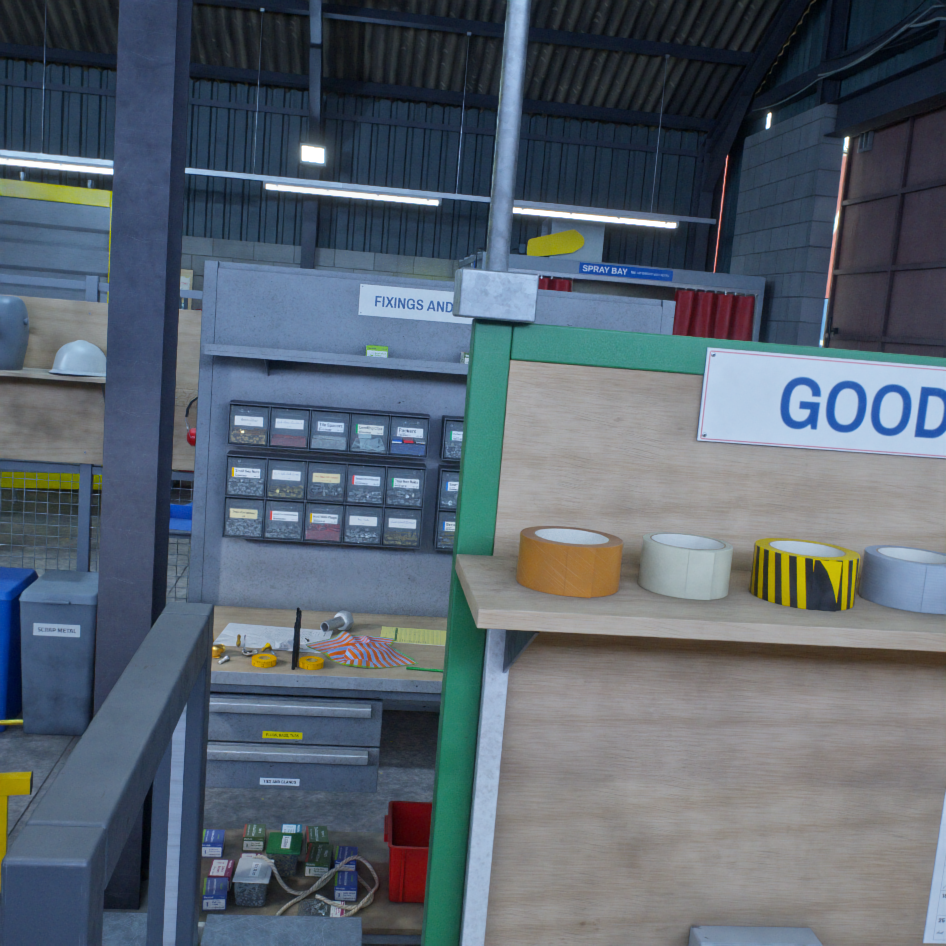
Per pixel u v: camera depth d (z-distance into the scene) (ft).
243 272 10.495
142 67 9.594
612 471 3.909
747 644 4.061
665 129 42.333
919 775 4.214
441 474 10.669
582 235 40.482
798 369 3.911
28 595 14.415
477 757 3.958
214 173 36.219
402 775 14.433
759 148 37.252
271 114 40.837
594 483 3.909
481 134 41.803
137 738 3.733
